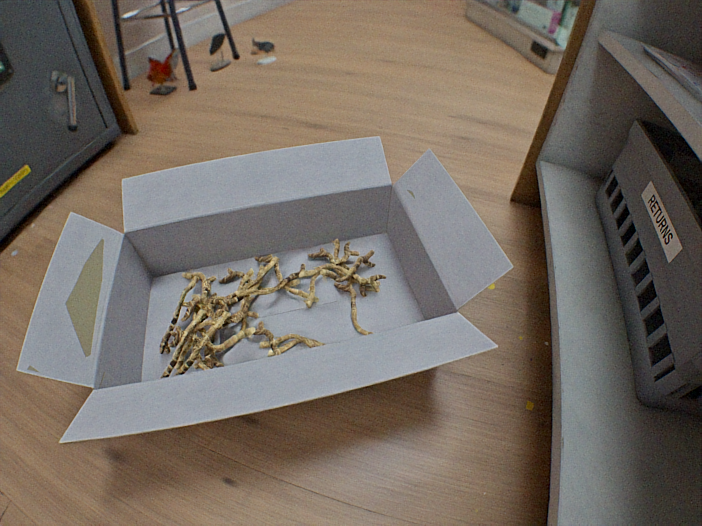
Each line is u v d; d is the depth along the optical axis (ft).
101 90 2.237
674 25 1.131
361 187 1.691
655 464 0.848
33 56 1.606
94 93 2.182
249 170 1.604
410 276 1.719
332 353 1.096
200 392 0.954
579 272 1.353
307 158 1.666
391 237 1.913
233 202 1.568
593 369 1.070
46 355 0.907
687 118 0.679
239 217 1.605
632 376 1.049
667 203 1.027
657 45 1.229
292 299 1.674
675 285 0.926
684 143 1.299
